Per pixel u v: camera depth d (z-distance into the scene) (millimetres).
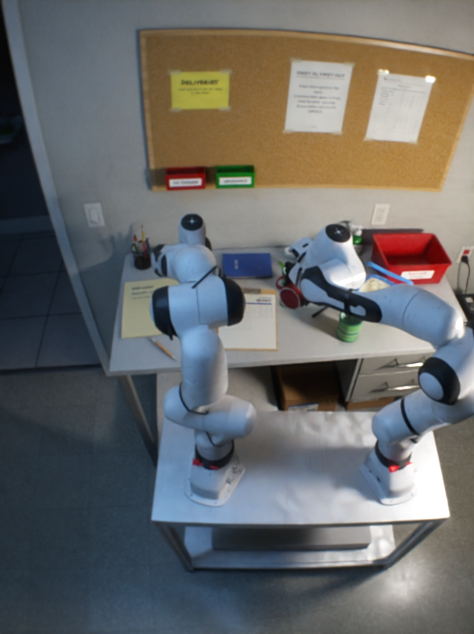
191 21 1246
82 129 1427
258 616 1841
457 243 2302
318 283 1125
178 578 1886
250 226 1959
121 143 1515
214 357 992
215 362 1001
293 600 1915
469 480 2453
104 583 1794
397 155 1813
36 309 2715
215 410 1159
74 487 2054
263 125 1591
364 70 1498
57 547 1845
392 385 2046
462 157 1894
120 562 1874
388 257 2140
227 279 1035
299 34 1352
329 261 1187
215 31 1281
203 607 1823
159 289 979
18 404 2270
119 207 1721
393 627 1892
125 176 1624
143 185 1676
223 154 1647
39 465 2081
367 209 2023
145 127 1494
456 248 2329
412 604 1974
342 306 1105
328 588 1976
